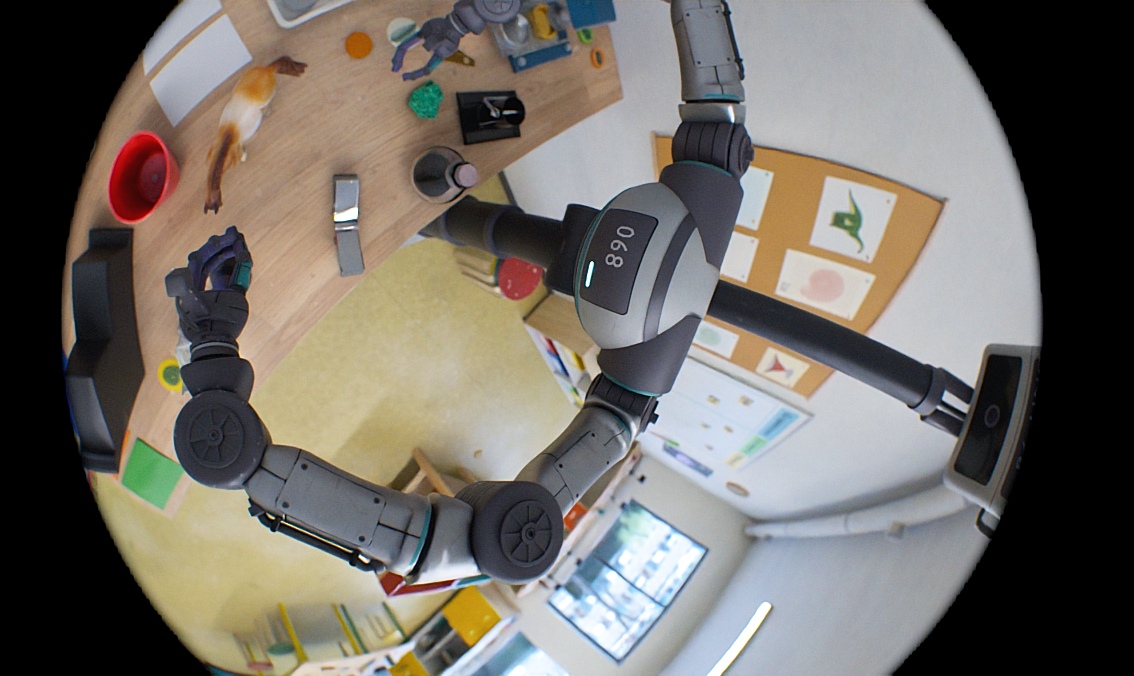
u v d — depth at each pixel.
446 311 1.679
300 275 0.391
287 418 1.136
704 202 0.286
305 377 1.165
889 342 0.662
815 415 1.167
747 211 0.792
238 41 0.167
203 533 0.771
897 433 0.794
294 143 0.308
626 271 0.289
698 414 2.050
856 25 0.242
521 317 2.196
